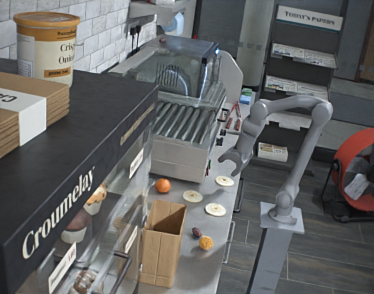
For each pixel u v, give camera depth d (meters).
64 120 0.698
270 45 4.091
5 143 0.561
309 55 3.907
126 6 2.134
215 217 1.588
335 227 3.347
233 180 1.865
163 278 1.209
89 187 0.621
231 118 2.489
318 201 3.702
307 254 2.989
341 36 3.913
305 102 1.491
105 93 0.843
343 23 3.865
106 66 2.035
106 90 0.860
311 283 2.705
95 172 0.637
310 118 4.211
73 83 0.877
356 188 3.469
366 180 3.440
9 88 0.658
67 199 0.546
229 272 2.733
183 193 1.703
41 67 0.787
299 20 3.955
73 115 0.722
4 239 0.410
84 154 0.599
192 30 4.252
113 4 1.956
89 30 1.744
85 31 1.706
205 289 1.233
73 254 0.604
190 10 3.935
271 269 1.725
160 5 2.182
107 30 1.953
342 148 3.382
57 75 0.807
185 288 1.227
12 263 0.424
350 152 3.271
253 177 3.976
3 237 0.413
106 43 1.970
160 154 1.762
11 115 0.563
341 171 3.310
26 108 0.590
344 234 3.267
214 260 1.360
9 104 0.596
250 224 3.267
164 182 1.686
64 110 0.713
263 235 1.726
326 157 4.440
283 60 4.127
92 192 0.640
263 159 4.209
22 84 0.682
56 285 0.557
